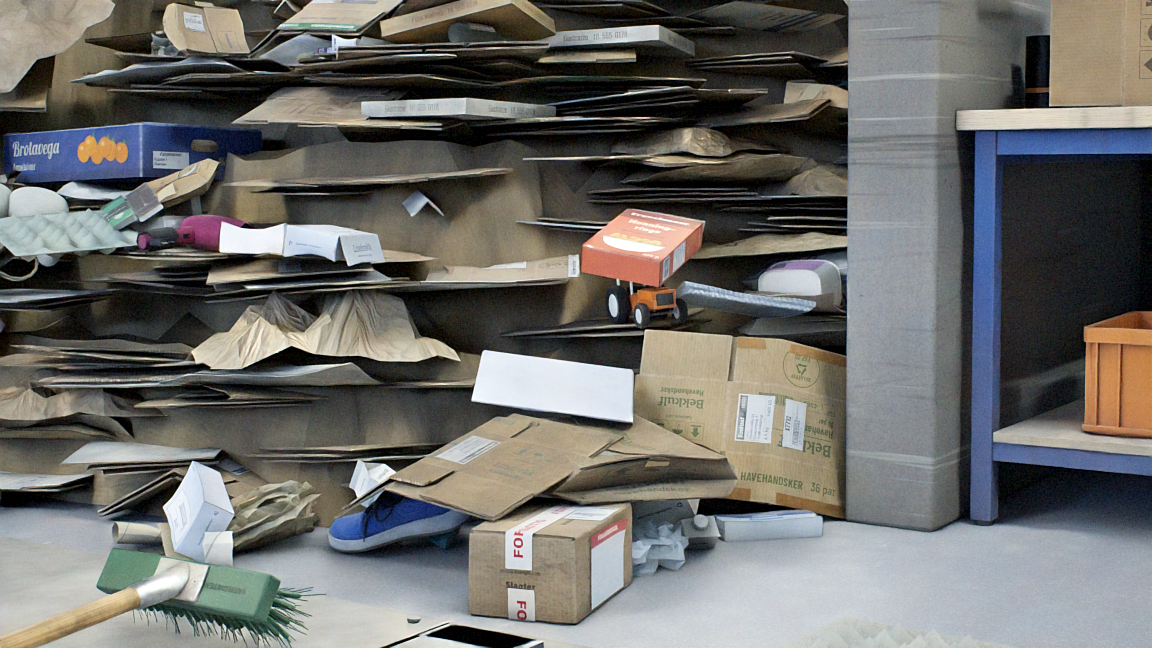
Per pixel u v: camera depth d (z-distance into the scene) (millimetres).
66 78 4833
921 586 3052
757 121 4183
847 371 3547
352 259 3524
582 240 4047
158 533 3400
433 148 4020
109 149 4280
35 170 4481
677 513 3366
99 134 4304
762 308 3753
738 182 4251
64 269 4518
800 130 4495
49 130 4830
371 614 2459
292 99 4201
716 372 3592
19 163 4525
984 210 3467
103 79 4344
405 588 3074
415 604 2964
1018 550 3317
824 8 4790
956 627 2789
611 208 4126
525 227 4004
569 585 2812
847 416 3555
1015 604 2925
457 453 3180
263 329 3524
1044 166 3913
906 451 3484
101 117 4830
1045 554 3282
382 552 3353
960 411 3558
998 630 2769
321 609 2488
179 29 4264
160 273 4339
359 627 2392
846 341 3870
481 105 3855
